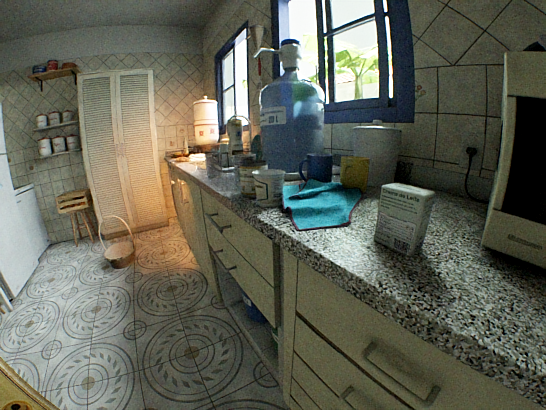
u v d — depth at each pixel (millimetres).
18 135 1295
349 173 516
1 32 664
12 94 1102
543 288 117
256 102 1448
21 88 1158
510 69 127
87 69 1611
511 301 123
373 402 225
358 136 604
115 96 1685
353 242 281
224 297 1083
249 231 497
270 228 349
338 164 923
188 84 2398
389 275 203
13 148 1286
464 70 408
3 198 920
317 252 261
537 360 60
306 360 380
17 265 978
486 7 265
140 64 1969
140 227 2265
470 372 113
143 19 1677
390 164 581
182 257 1787
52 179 1701
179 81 2319
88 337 823
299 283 346
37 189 1595
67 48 1361
